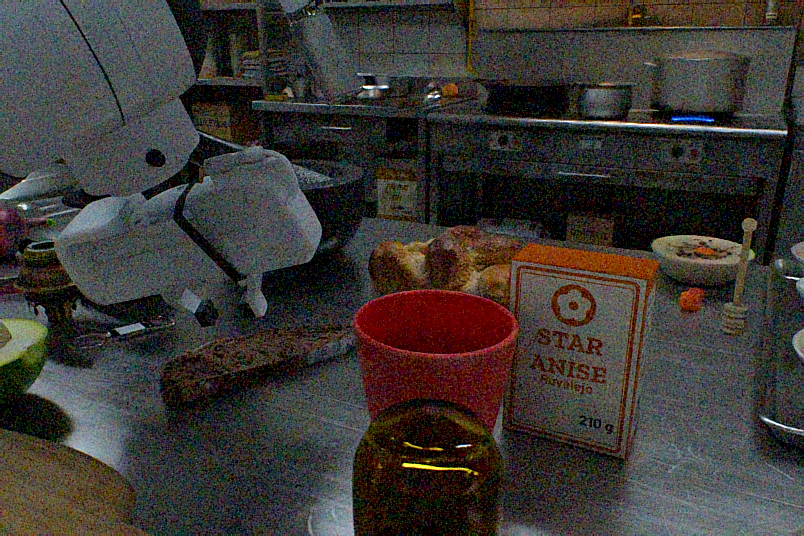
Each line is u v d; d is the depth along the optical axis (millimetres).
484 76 3211
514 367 468
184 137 458
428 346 490
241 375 545
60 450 414
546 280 438
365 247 906
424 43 3367
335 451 463
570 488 424
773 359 573
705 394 532
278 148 3602
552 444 469
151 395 537
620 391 437
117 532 350
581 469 442
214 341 593
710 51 2451
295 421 499
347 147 3750
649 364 581
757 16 2713
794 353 597
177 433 485
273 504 411
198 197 473
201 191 476
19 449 413
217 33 3813
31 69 308
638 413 466
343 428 490
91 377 566
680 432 482
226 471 442
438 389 395
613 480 431
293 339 605
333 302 721
